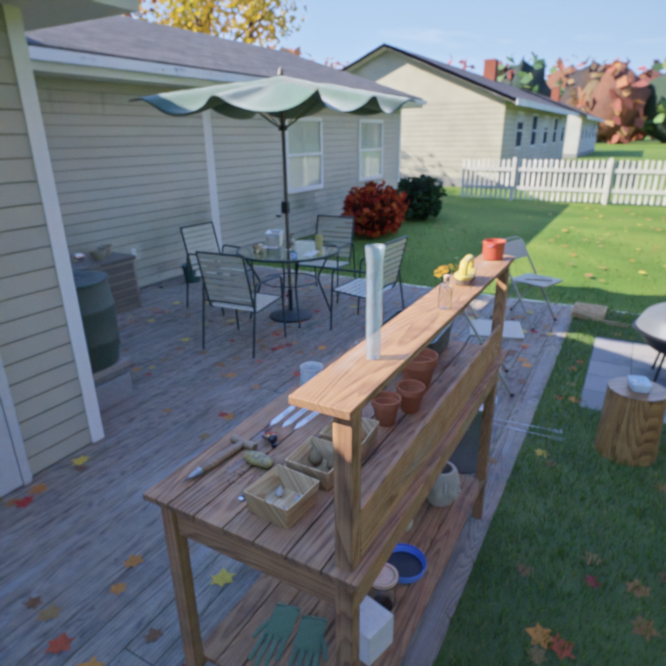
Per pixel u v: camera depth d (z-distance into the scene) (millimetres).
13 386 2818
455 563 2351
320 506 1364
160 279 7061
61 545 2490
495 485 2868
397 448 1611
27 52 2585
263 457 1515
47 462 3073
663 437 3284
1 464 2785
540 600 2157
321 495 1405
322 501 1382
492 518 2594
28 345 2853
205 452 1605
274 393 3931
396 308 5810
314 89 3720
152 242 6836
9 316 2737
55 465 3102
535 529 2543
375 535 1251
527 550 2416
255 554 1326
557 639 1979
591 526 2557
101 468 3066
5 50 2509
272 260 4878
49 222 2828
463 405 1846
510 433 3362
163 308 5929
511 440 3285
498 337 2213
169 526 1460
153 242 6851
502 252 2099
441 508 2338
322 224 6322
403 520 1335
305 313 5553
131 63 5545
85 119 5741
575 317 5376
